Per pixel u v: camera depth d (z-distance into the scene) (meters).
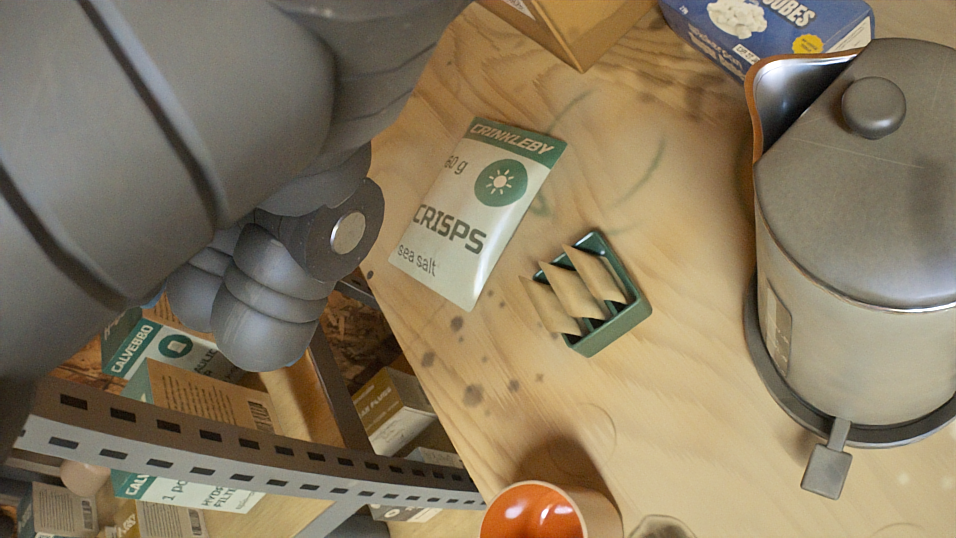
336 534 0.840
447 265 0.534
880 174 0.178
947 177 0.163
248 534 0.581
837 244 0.182
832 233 0.184
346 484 0.512
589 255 0.451
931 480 0.285
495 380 0.498
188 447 0.381
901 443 0.289
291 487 0.472
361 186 0.097
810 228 0.190
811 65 0.224
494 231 0.519
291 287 0.097
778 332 0.276
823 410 0.309
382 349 1.288
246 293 0.096
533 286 0.451
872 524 0.296
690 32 0.481
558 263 0.472
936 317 0.168
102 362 0.582
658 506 0.381
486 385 0.501
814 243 0.188
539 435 0.455
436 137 0.664
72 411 0.317
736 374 0.387
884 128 0.168
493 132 0.579
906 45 0.190
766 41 0.411
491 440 0.477
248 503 0.584
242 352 0.097
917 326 0.175
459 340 0.535
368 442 0.586
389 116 0.056
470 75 0.674
